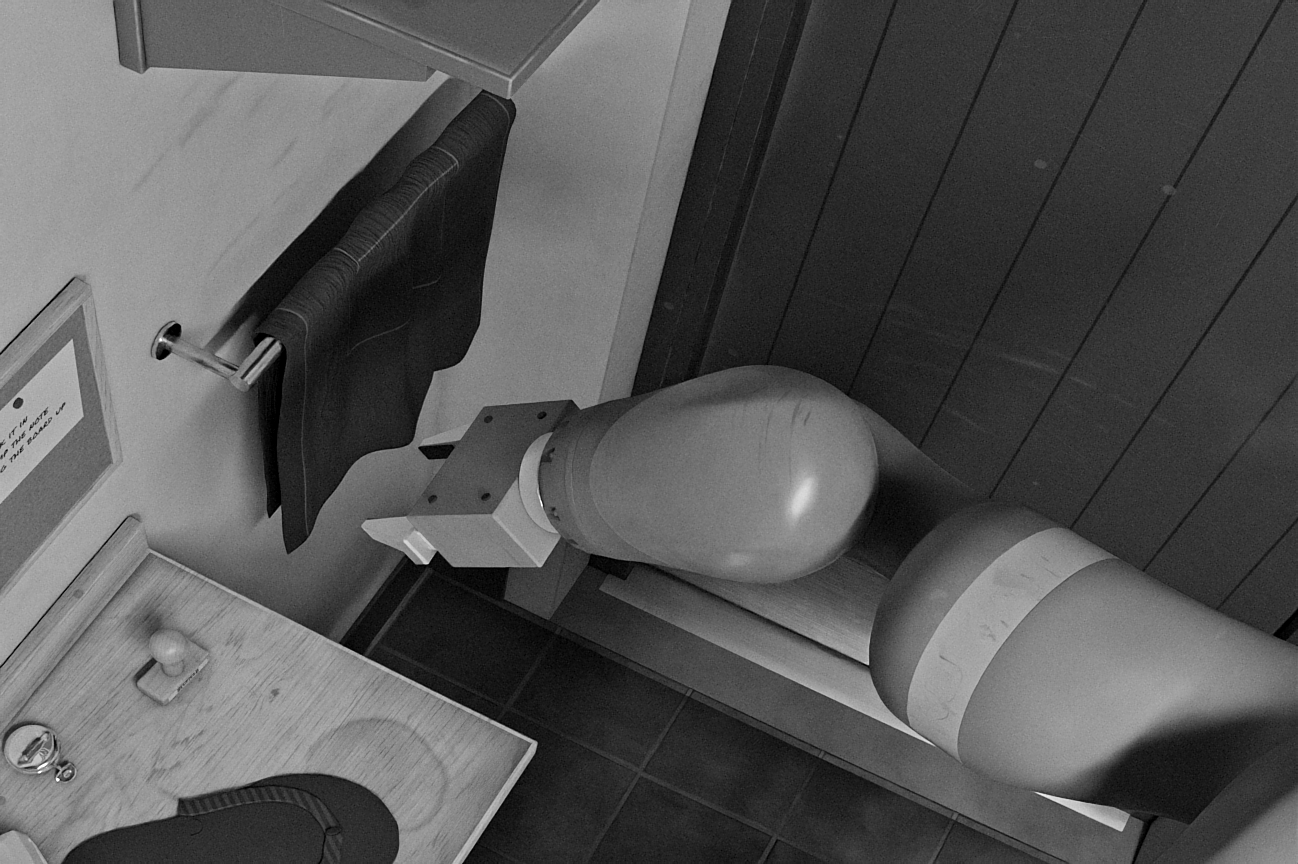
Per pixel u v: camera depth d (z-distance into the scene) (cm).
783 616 265.1
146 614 155.7
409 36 101.7
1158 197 172.5
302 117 147.8
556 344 209.5
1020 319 194.7
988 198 183.0
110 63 115.1
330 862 144.3
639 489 100.9
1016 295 192.1
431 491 115.0
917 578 90.1
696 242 202.6
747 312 214.6
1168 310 183.6
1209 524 206.7
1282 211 166.7
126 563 156.5
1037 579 87.5
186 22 110.0
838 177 190.3
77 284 124.9
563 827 246.8
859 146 185.4
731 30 175.3
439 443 122.9
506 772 152.0
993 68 169.4
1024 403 205.1
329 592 228.6
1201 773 86.5
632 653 263.6
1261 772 79.2
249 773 148.7
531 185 189.0
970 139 177.8
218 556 183.5
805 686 264.2
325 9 102.8
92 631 154.0
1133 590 87.5
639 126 174.7
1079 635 85.5
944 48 170.2
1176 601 88.0
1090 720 84.9
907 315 202.4
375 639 259.4
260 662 154.7
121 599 156.2
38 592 146.7
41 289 122.2
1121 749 85.7
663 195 189.9
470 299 183.8
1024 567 88.1
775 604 263.4
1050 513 218.6
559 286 200.5
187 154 132.2
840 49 176.2
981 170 180.4
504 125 163.8
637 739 255.9
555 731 255.1
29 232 116.8
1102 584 87.3
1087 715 84.9
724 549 97.8
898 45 172.5
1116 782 87.1
